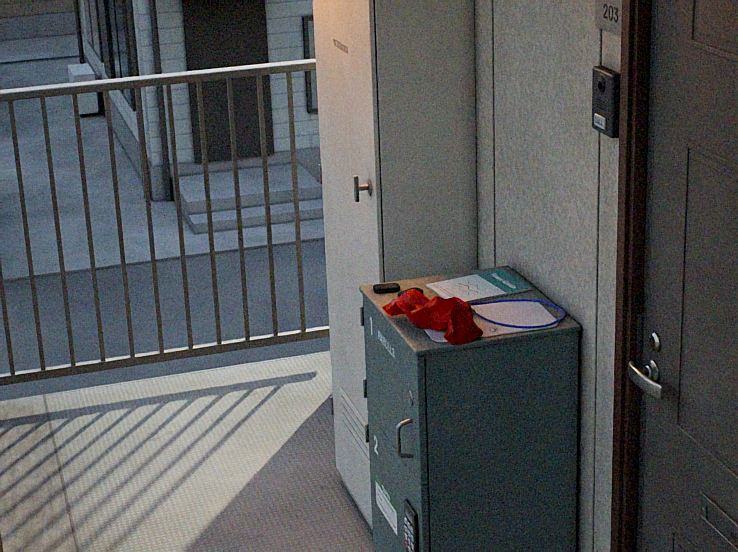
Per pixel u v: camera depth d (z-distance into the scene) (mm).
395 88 3647
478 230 3832
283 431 4955
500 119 3570
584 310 3229
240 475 4668
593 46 3004
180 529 4360
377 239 3768
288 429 4967
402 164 3717
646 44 2811
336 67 3935
